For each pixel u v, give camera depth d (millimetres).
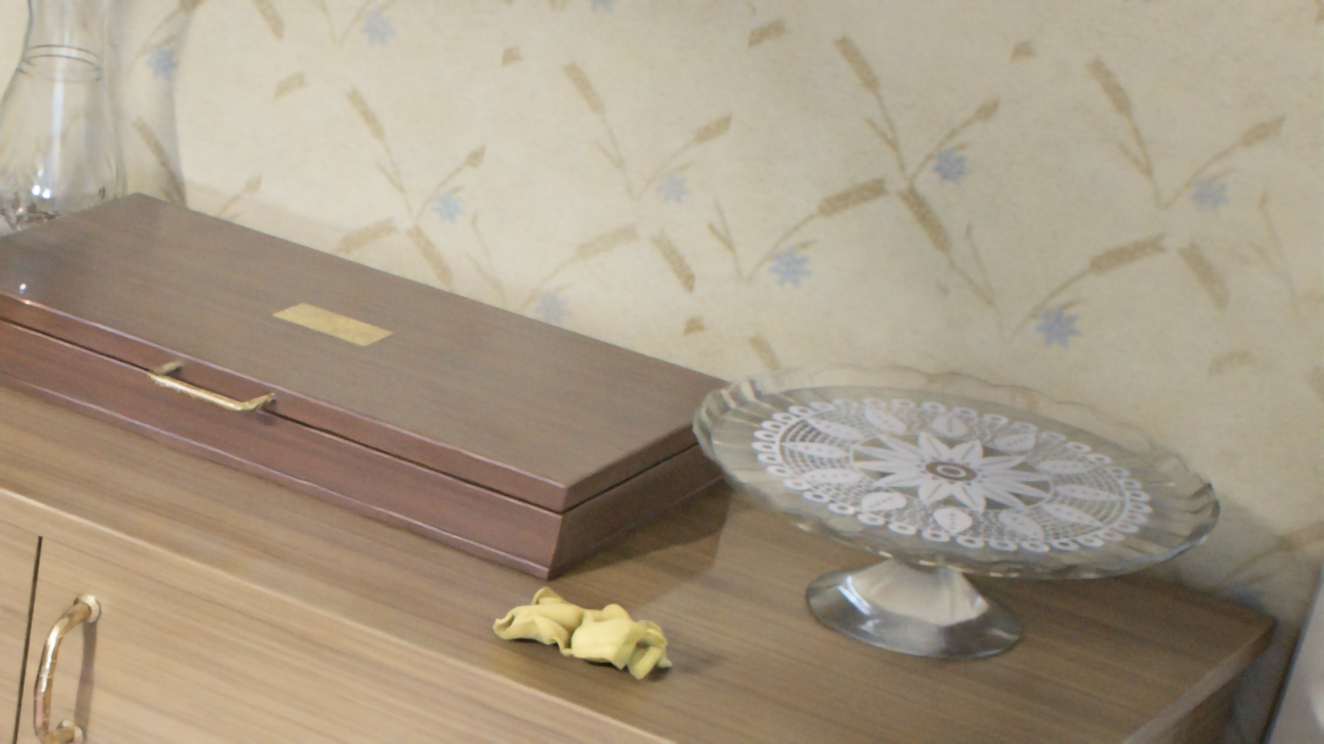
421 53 2392
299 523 2134
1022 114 2158
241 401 2142
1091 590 2166
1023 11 2134
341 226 2481
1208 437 2163
